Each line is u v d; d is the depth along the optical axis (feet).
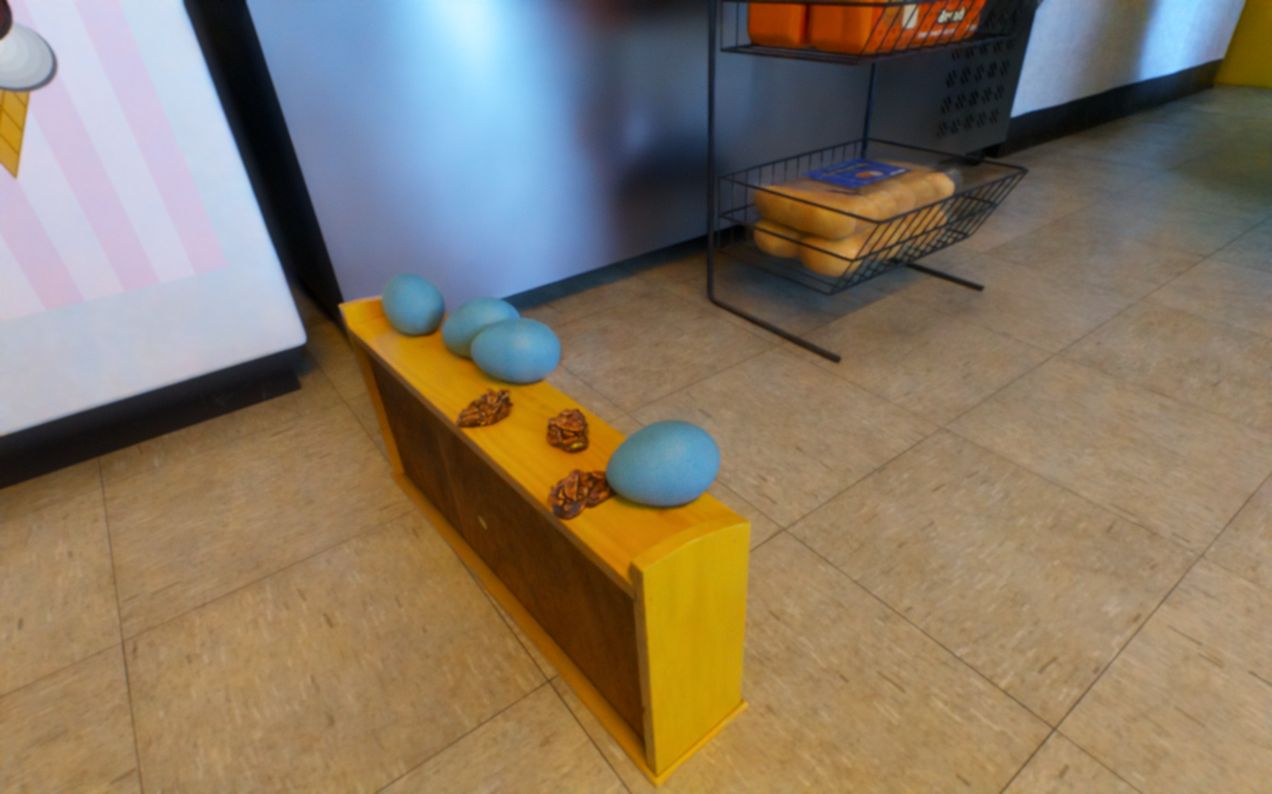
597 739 1.838
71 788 1.777
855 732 1.830
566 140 3.580
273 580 2.354
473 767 1.786
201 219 2.764
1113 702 1.878
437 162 3.222
